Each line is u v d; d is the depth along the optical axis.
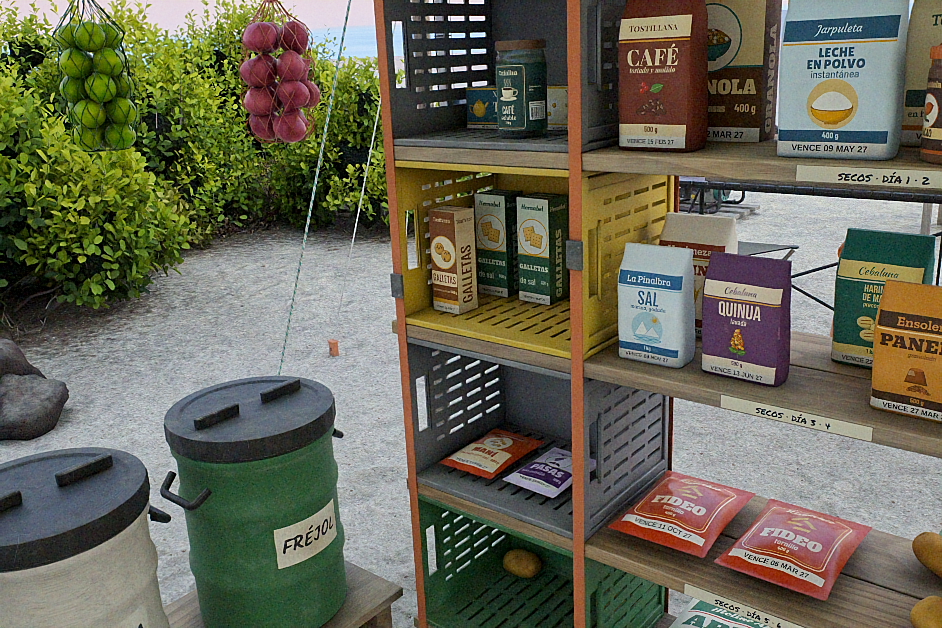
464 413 1.772
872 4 1.011
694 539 1.376
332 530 1.733
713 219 1.388
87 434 3.018
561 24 1.558
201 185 6.117
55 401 3.083
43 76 6.036
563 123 1.482
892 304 1.085
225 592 1.653
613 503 1.501
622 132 1.249
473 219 1.565
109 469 1.468
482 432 1.831
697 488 1.502
